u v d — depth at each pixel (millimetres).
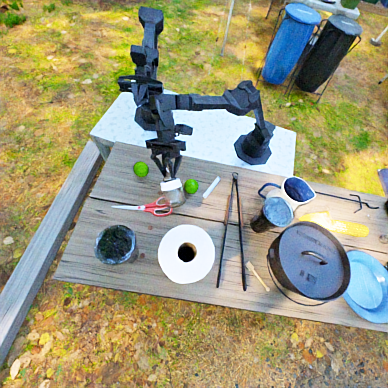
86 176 1432
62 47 2166
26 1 2459
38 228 1228
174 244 409
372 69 3020
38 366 1015
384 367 1244
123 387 1026
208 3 3197
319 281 530
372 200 840
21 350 1033
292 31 1842
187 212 689
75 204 1354
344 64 2957
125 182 705
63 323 1105
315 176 1874
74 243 591
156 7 2884
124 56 2257
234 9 3243
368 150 2158
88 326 1117
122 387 1025
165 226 655
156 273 587
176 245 409
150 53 717
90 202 654
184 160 787
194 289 583
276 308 593
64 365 1031
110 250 451
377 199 846
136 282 569
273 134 1071
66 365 1032
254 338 1210
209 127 1035
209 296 581
